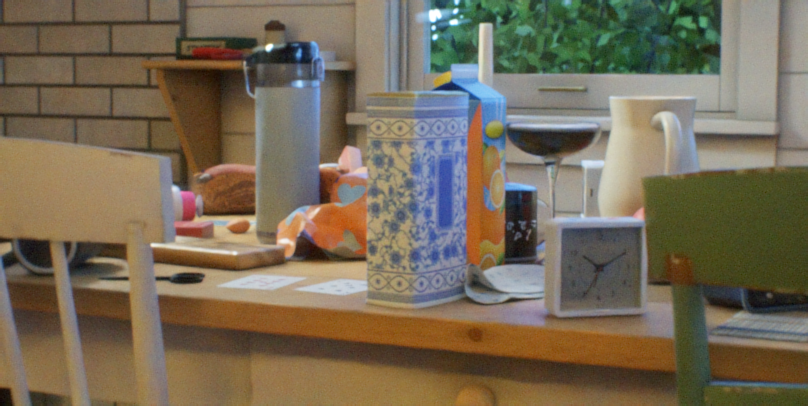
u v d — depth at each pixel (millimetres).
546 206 1779
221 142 3193
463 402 1320
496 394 1340
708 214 1011
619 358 1218
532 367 1322
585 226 1285
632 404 1283
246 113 3159
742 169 985
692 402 1059
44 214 1261
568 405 1310
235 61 2897
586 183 2058
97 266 1611
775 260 989
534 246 1674
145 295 1261
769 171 972
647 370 1275
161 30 3208
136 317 1267
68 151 1237
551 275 1292
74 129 3338
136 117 3265
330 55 3000
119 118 3286
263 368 1449
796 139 2648
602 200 1725
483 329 1271
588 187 2058
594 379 1297
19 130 3406
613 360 1221
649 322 1271
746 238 998
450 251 1374
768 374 1164
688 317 1044
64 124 3347
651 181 1038
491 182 1553
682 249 1034
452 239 1377
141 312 1265
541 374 1319
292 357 1433
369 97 1345
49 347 1591
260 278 1522
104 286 1463
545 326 1248
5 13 3396
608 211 1715
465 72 1566
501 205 1583
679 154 1627
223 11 3164
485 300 1375
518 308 1342
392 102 1330
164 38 3206
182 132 3065
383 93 1341
